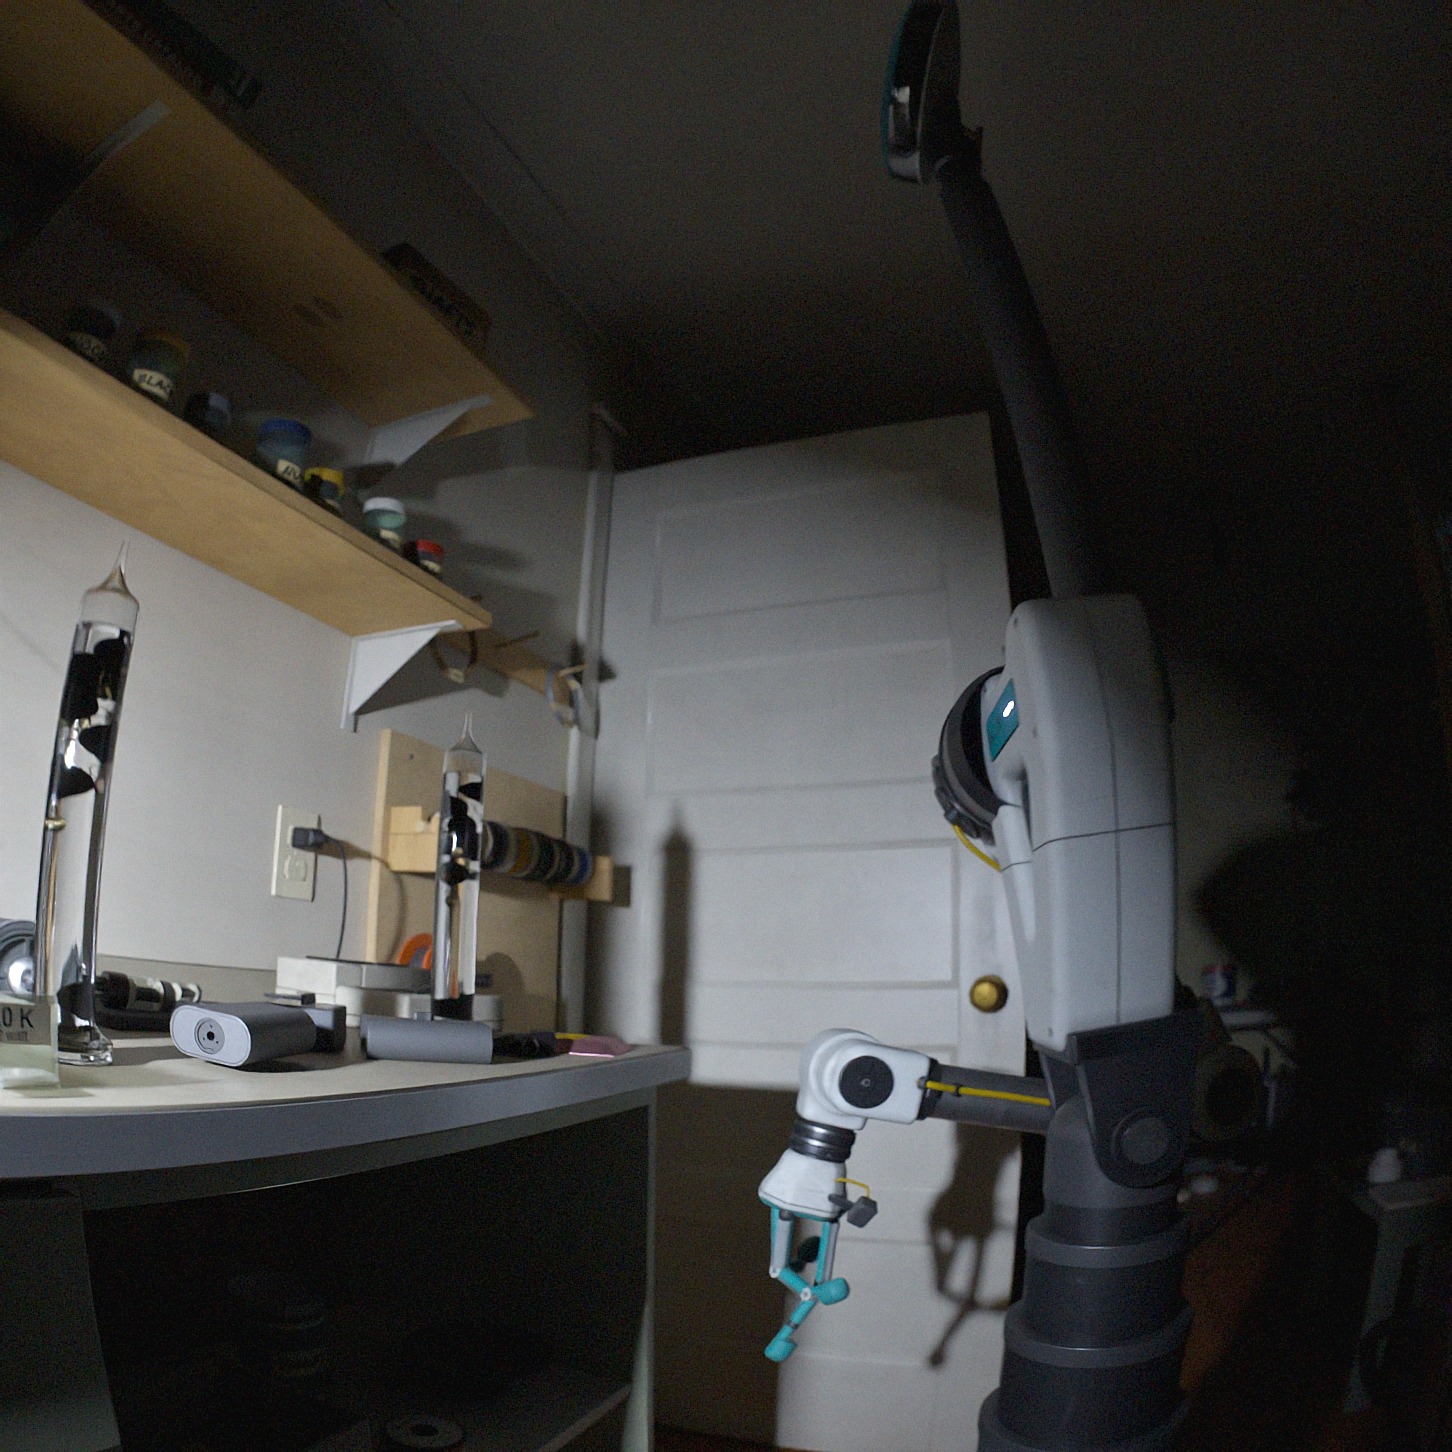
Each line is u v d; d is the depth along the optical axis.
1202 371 2.060
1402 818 3.634
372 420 1.248
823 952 1.614
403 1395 0.766
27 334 0.533
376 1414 0.709
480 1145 0.666
